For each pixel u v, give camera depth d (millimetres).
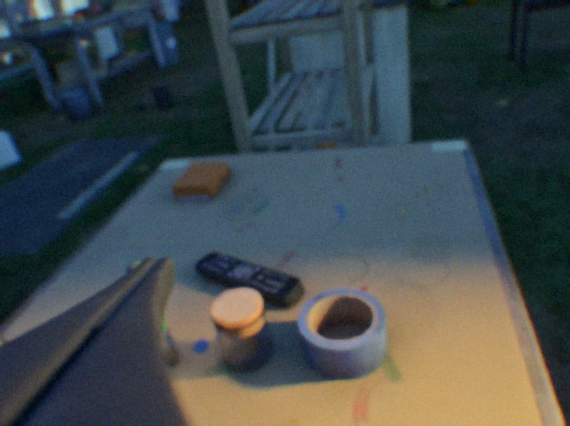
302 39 2298
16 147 4197
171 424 69
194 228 908
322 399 524
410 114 2397
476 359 538
